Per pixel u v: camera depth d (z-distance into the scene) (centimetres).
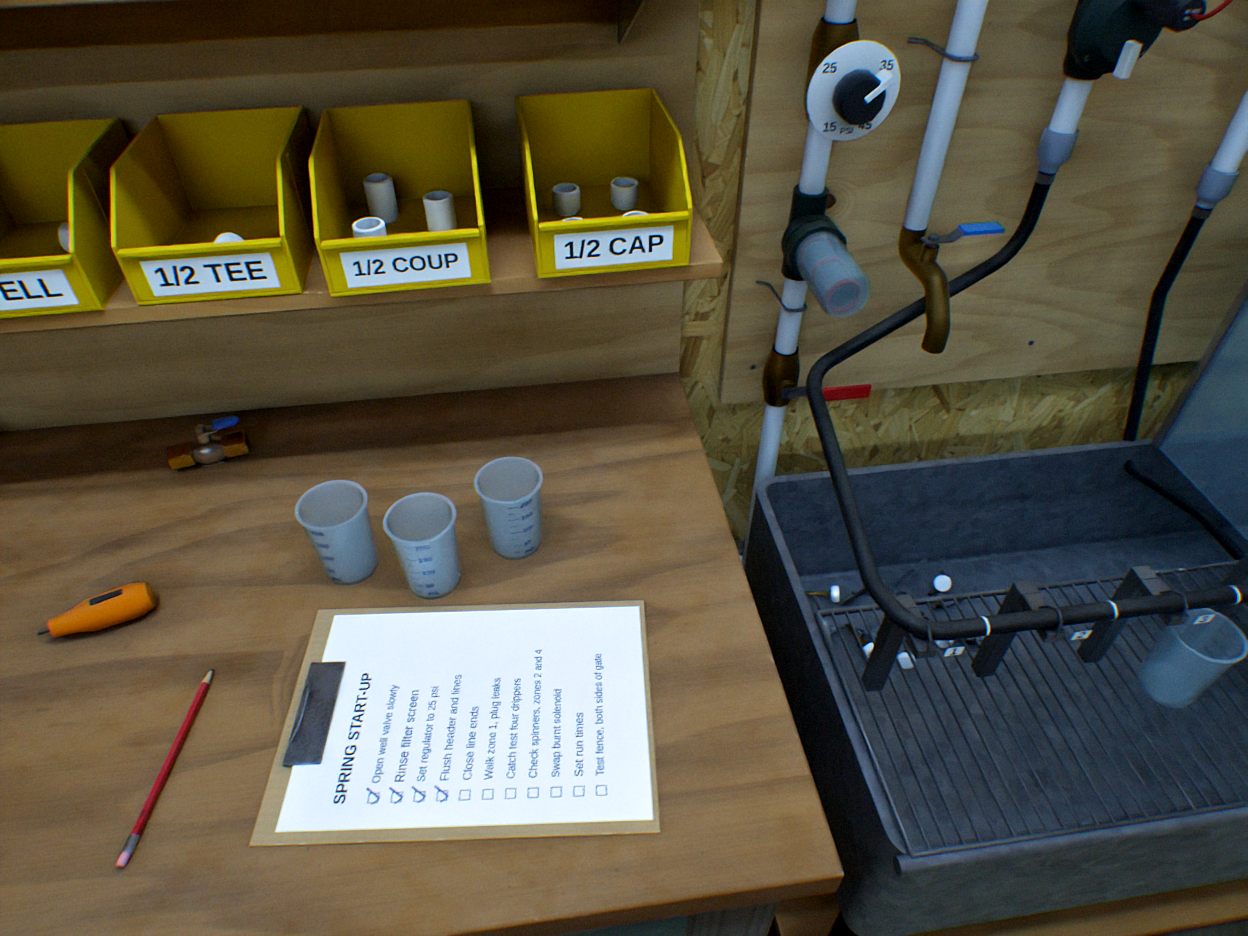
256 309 71.8
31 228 80.2
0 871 61.0
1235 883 125.1
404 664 73.9
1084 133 92.2
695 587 80.9
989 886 78.4
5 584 81.7
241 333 94.9
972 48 77.5
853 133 76.2
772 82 83.7
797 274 87.6
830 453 80.9
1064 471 113.2
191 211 82.4
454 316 97.3
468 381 104.0
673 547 84.9
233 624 77.9
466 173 83.4
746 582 81.4
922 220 89.3
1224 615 82.0
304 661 74.5
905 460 127.8
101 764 67.4
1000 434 126.8
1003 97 88.1
